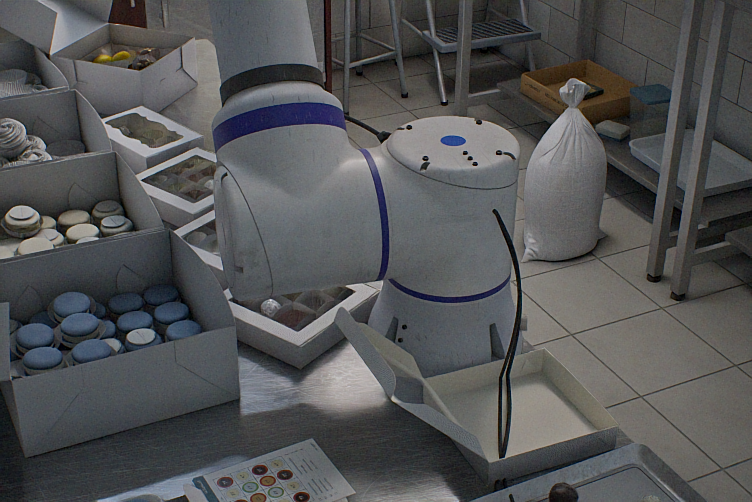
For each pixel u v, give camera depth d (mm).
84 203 1781
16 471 1308
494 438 1363
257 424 1383
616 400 2905
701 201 3151
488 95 4223
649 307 3269
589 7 4235
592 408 1381
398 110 4424
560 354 3072
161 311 1534
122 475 1304
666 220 3283
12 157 1935
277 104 1329
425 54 4928
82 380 1309
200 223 1725
